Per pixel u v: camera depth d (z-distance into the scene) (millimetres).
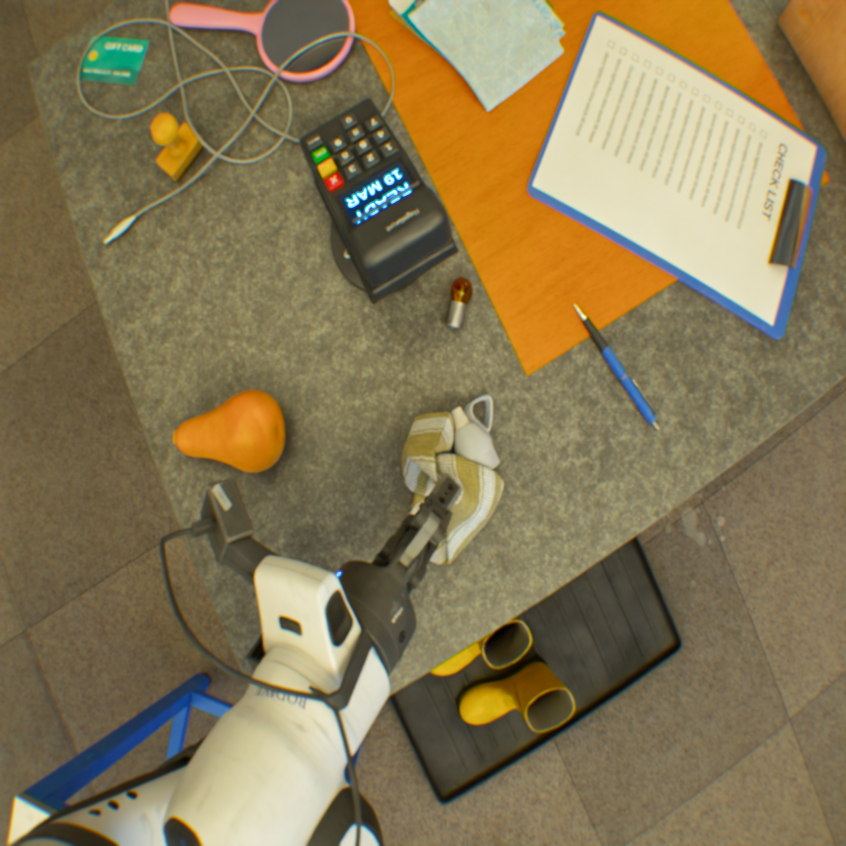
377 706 463
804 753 1339
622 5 721
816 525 1391
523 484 670
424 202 538
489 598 659
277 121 710
